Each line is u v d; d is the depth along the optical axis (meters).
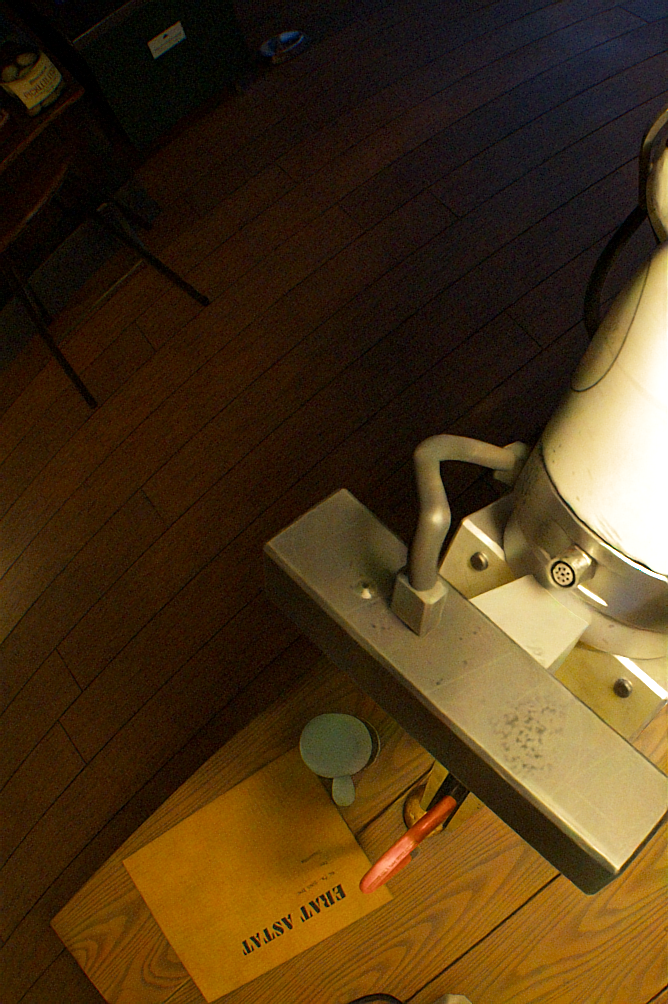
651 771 0.215
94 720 1.783
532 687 0.218
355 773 0.788
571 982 0.765
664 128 1.966
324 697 0.796
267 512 1.840
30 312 1.454
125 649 1.803
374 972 0.765
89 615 1.811
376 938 0.769
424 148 1.956
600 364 0.216
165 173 1.962
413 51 2.007
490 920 0.772
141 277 1.917
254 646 1.805
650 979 0.766
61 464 1.856
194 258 1.921
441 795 0.371
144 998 0.757
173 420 1.867
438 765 0.358
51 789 1.762
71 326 1.609
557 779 0.208
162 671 1.797
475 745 0.207
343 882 0.772
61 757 1.771
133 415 1.869
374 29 2.027
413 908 0.773
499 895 0.775
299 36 1.995
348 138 1.963
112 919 0.767
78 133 1.504
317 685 0.797
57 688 1.790
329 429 1.862
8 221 1.143
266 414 1.867
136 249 1.581
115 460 1.856
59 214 1.809
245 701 1.790
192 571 1.824
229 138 1.973
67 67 1.861
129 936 0.765
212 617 1.812
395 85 1.988
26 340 1.902
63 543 1.832
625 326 0.207
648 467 0.213
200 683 1.794
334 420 1.865
